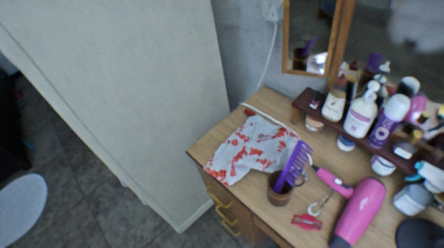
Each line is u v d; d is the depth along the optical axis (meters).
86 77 0.499
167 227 1.320
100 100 0.554
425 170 0.427
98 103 0.554
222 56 1.077
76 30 0.433
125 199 1.484
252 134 0.778
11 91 2.557
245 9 0.777
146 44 0.571
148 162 0.793
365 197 0.506
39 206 1.505
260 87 1.002
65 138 1.975
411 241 0.470
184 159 0.936
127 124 0.652
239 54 0.969
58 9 0.390
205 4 0.635
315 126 0.724
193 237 1.260
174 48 0.640
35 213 1.470
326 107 0.625
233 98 1.248
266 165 0.654
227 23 0.899
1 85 2.369
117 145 0.661
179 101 0.758
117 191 1.533
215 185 0.791
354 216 0.490
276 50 0.792
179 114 0.788
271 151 0.677
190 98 0.787
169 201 1.014
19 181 1.696
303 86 0.798
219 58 0.790
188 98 0.781
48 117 2.239
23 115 2.355
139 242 1.274
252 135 0.775
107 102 0.571
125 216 1.399
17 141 1.846
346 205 0.536
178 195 1.043
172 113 0.762
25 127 2.196
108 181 1.599
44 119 2.228
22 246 1.330
